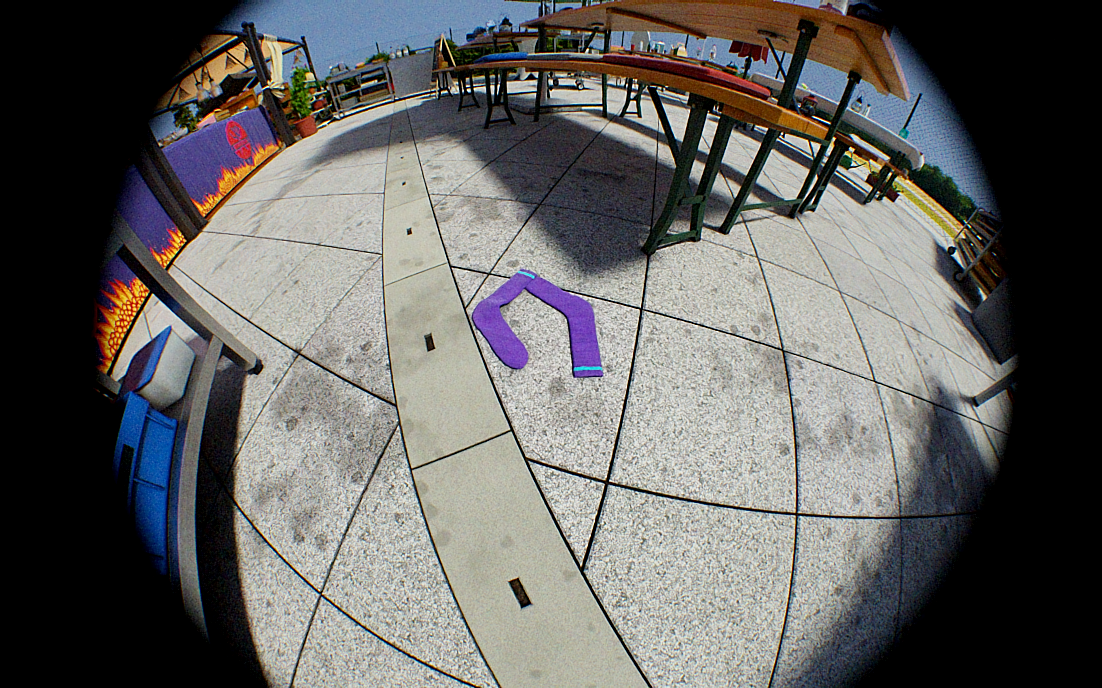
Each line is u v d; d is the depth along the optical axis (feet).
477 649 0.847
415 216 2.942
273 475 1.223
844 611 0.718
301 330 1.943
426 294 2.167
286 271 2.458
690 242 2.673
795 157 6.785
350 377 1.702
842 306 2.250
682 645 0.830
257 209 3.959
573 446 1.501
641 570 1.096
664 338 1.941
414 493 1.308
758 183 4.151
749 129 8.707
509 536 1.205
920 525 0.857
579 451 1.484
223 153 5.050
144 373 0.633
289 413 1.498
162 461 0.574
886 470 1.202
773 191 4.016
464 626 0.913
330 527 1.115
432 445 1.472
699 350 1.882
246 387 1.574
